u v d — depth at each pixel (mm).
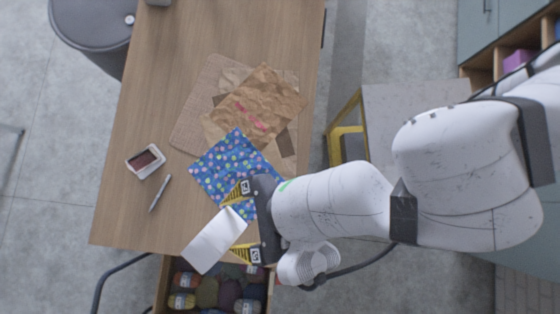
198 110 814
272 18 861
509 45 1418
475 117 149
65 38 1034
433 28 1837
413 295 1589
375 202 206
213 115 807
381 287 1595
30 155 1700
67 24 1038
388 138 920
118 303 1576
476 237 156
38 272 1599
